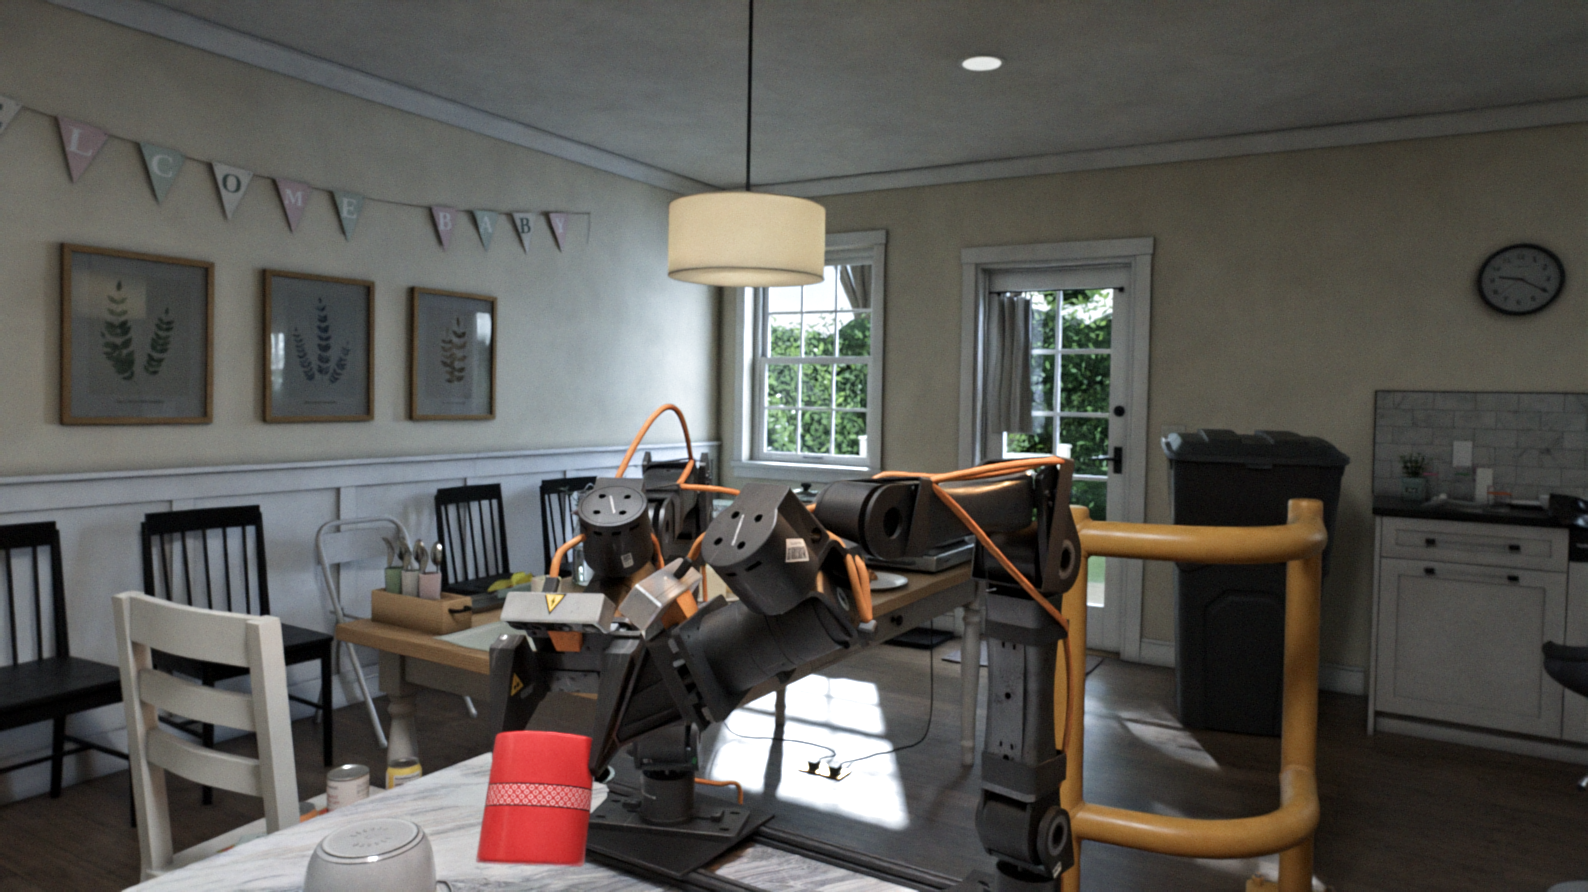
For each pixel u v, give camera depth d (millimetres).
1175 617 4153
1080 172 5039
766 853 1176
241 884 1079
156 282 3353
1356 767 3526
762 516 657
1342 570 4461
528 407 4849
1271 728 3828
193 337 3463
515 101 4313
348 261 3981
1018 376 5202
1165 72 3758
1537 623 3606
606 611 790
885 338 5623
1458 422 4217
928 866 2728
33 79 3048
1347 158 4421
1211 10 3153
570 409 5099
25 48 3029
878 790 3257
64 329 3114
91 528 3216
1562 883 2667
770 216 2685
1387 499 4167
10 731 3049
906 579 2944
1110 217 4966
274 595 3755
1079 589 2172
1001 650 927
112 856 2705
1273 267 4586
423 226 4286
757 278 2901
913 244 5524
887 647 5147
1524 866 2790
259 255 3666
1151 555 2106
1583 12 3114
